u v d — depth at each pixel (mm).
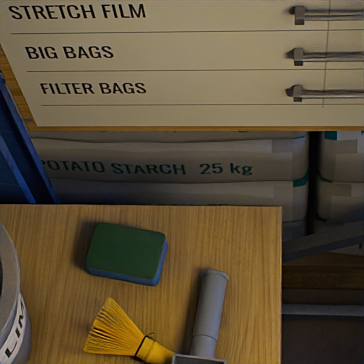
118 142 1640
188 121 1211
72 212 1334
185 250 1293
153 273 1248
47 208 1341
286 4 991
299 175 1729
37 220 1334
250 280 1266
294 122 1200
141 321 1255
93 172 1755
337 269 2066
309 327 2140
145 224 1316
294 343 2127
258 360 1217
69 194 1839
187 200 1831
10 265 1083
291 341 2130
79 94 1168
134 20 1029
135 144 1673
